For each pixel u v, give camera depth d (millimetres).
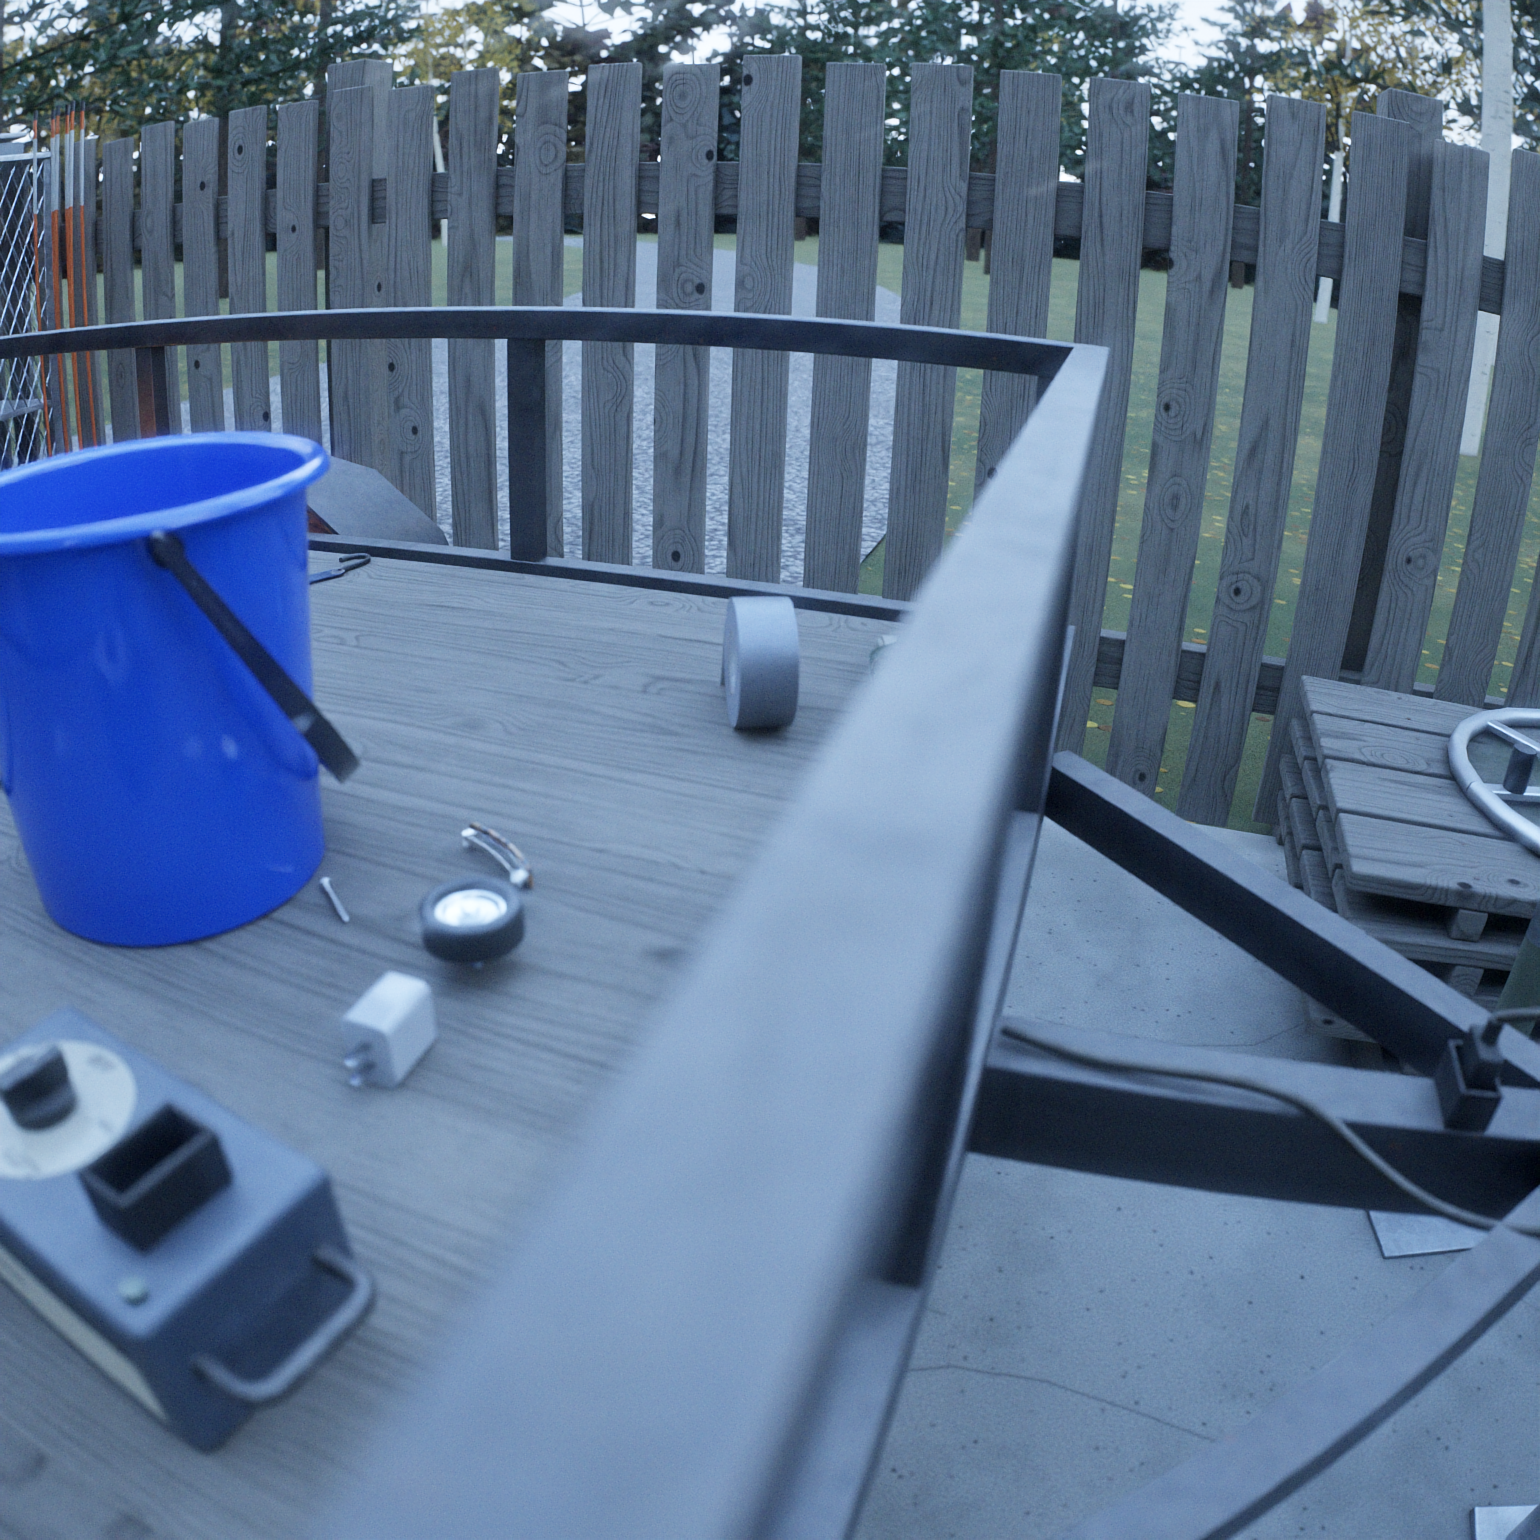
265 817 664
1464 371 1404
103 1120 394
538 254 1759
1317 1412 413
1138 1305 993
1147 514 1643
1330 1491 764
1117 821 950
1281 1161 612
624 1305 106
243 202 1869
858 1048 145
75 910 628
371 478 1581
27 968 603
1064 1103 639
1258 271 1453
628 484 1873
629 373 1797
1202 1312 977
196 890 639
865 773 216
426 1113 538
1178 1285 1012
